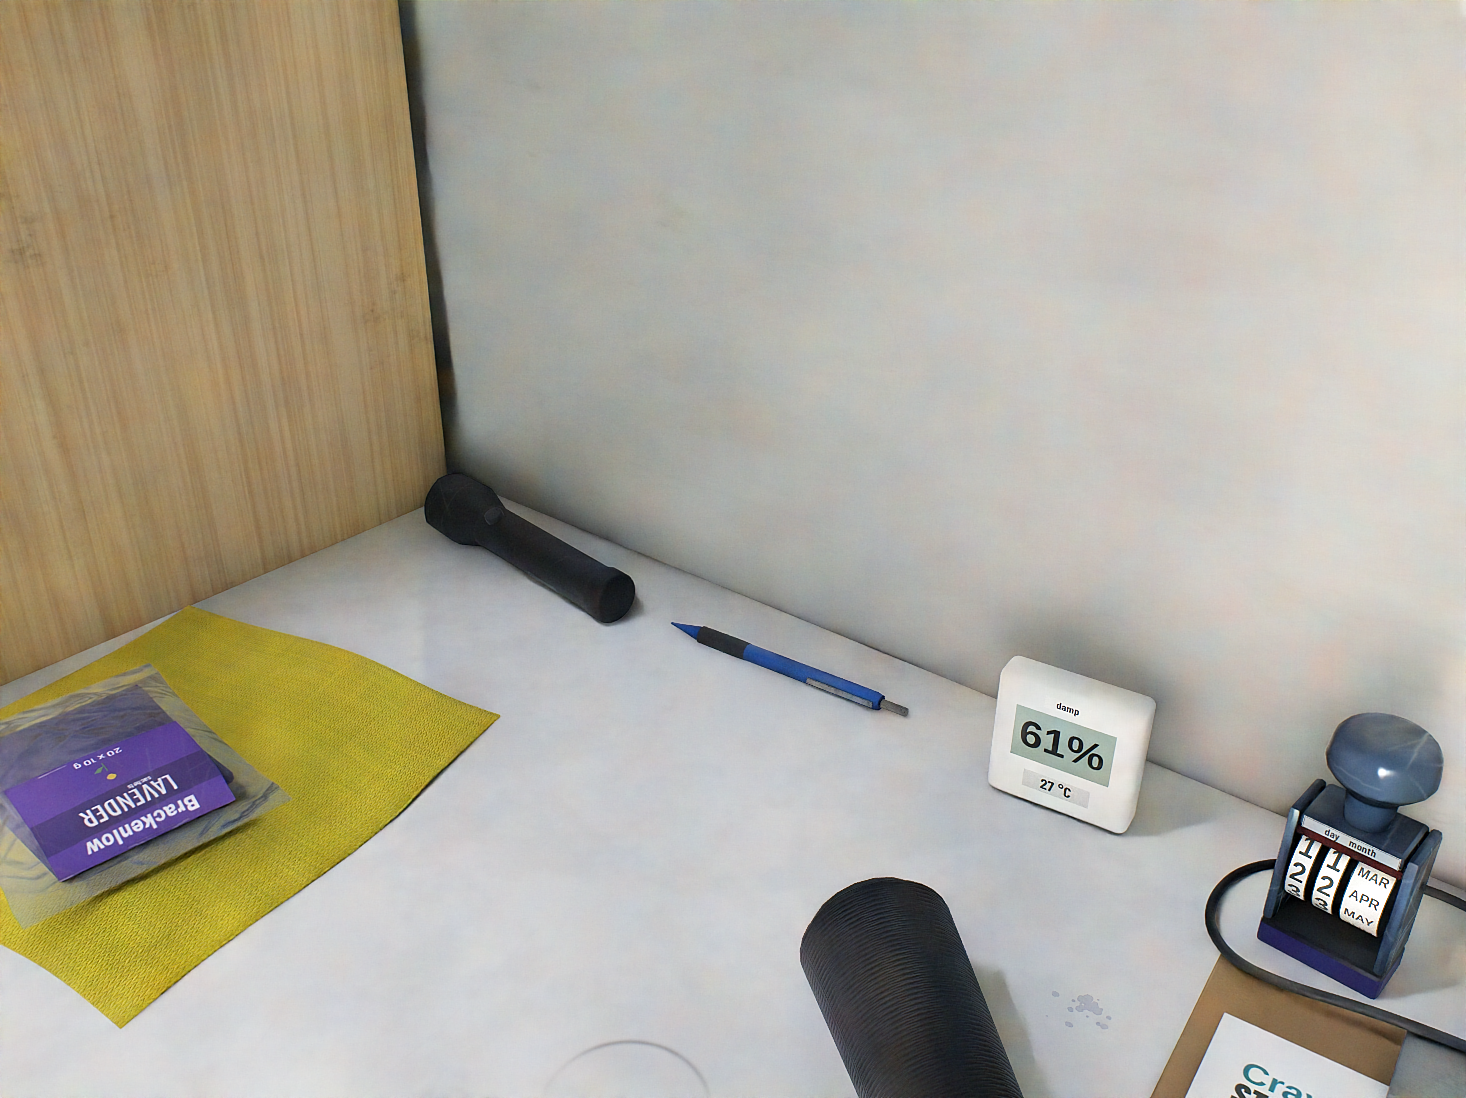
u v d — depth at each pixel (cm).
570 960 49.2
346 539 79.9
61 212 61.0
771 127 61.5
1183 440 53.9
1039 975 48.7
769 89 60.8
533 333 77.9
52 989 47.8
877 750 61.0
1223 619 55.7
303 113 69.2
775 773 59.4
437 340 84.3
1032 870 53.8
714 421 70.9
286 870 53.3
